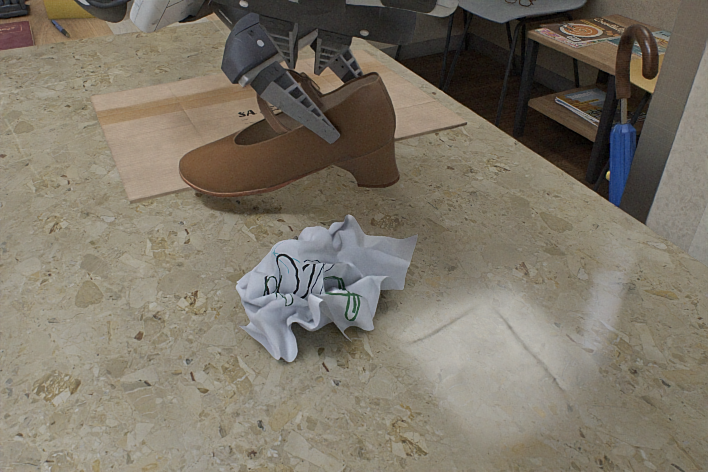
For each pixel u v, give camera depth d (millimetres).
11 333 498
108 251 585
